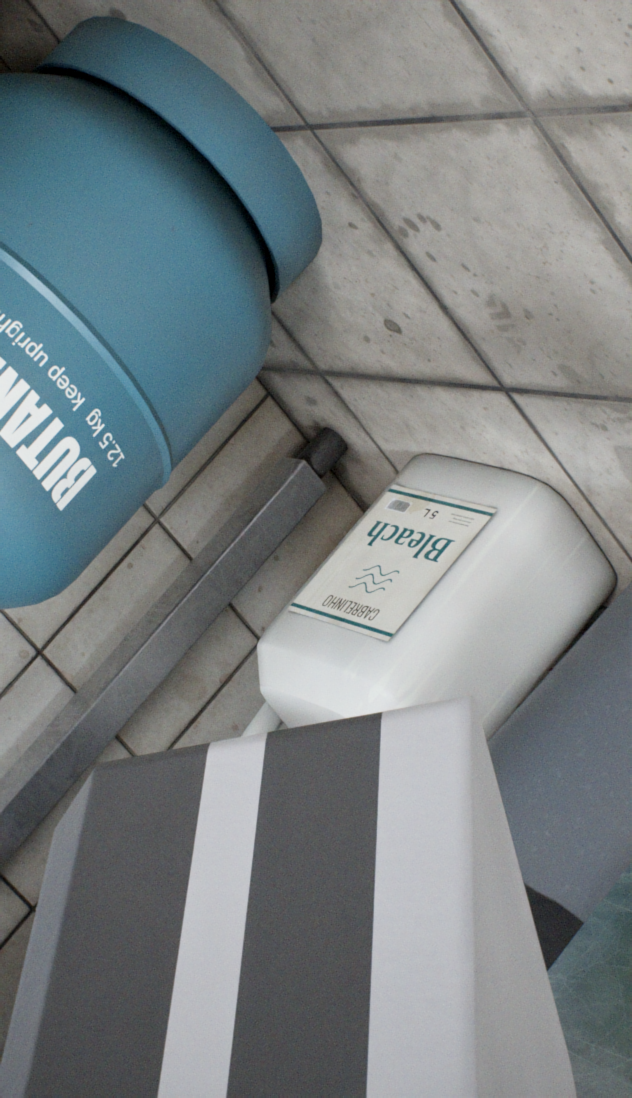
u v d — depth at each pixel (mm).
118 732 2159
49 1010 77
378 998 73
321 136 1775
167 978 77
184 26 1786
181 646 2104
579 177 1586
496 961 80
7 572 1763
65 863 84
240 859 81
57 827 89
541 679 2122
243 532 2125
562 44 1484
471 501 1987
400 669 1904
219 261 1777
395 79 1645
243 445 2196
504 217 1689
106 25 1845
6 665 2097
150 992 76
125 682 2080
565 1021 1411
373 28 1614
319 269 1945
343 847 80
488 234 1722
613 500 1910
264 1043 73
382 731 86
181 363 1776
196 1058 73
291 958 76
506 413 1919
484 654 1935
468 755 83
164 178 1758
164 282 1753
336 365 2064
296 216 1849
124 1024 75
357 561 2013
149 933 79
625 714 1651
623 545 1960
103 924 80
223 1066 72
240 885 80
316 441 2171
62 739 2055
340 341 2022
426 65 1606
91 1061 74
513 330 1806
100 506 1774
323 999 74
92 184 1742
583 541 1975
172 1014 75
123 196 1744
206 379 1804
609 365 1750
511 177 1642
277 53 1725
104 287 1732
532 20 1486
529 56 1518
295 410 2197
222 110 1804
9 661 2098
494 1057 74
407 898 77
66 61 1838
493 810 87
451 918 76
